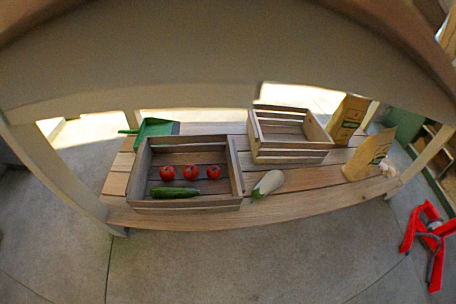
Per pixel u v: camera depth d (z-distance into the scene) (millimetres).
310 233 649
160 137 627
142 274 465
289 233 654
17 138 141
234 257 570
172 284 459
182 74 140
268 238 637
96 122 1146
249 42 124
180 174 630
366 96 170
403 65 129
